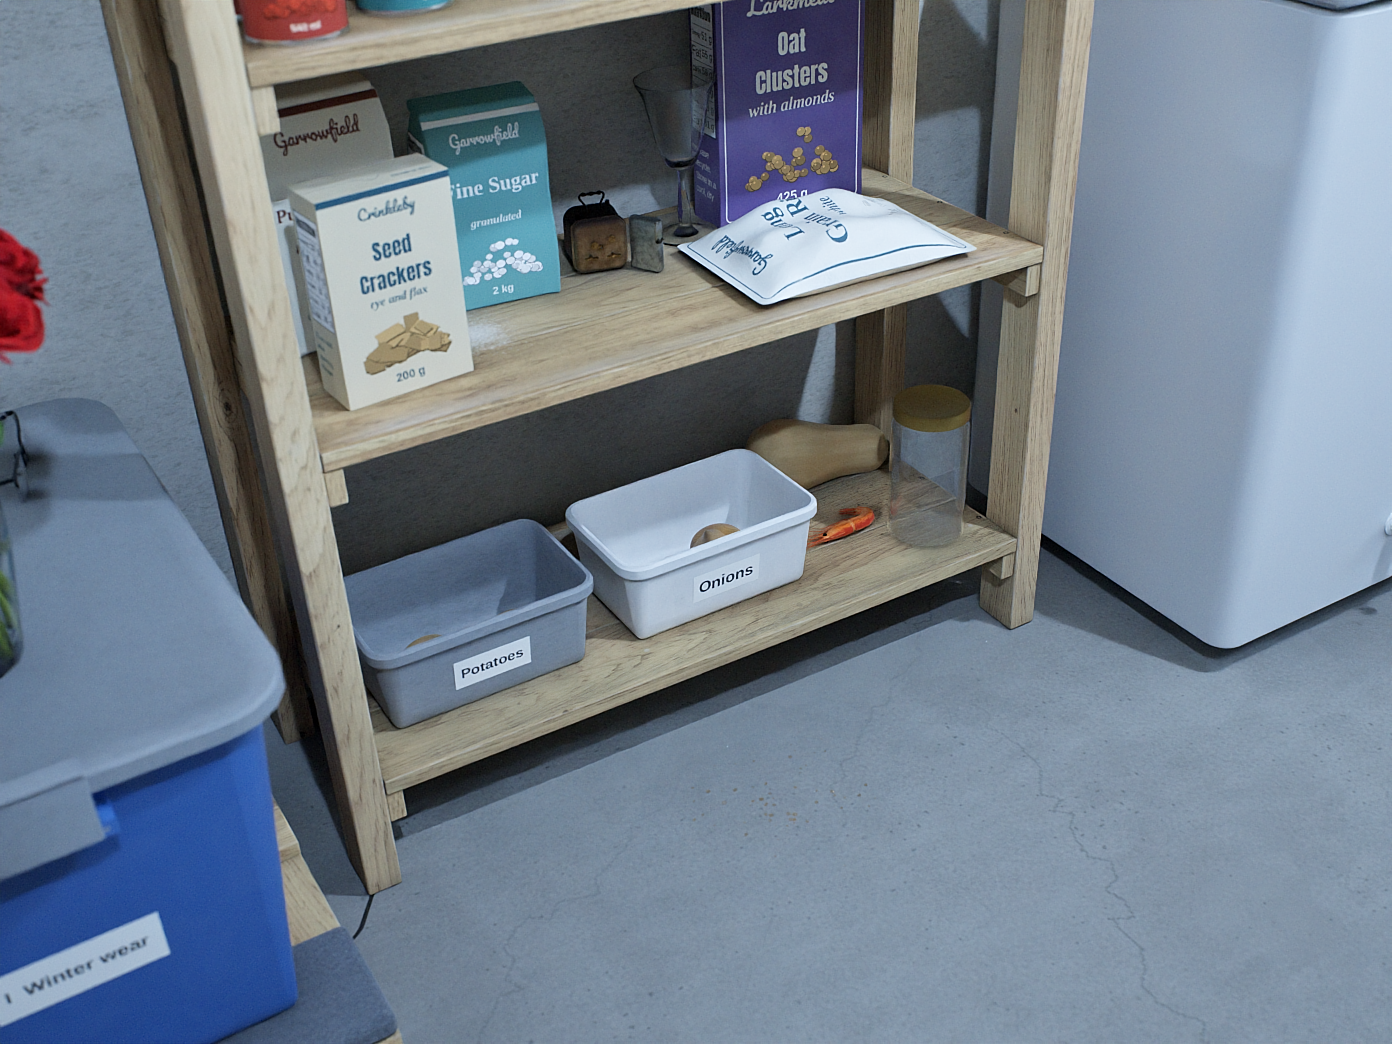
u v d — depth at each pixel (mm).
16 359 1520
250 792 1158
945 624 1966
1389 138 1535
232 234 1206
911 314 2104
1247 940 1504
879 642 1940
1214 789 1687
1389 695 1811
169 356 1599
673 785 1729
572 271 1659
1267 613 1827
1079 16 1543
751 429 2052
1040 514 1871
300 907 1447
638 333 1519
